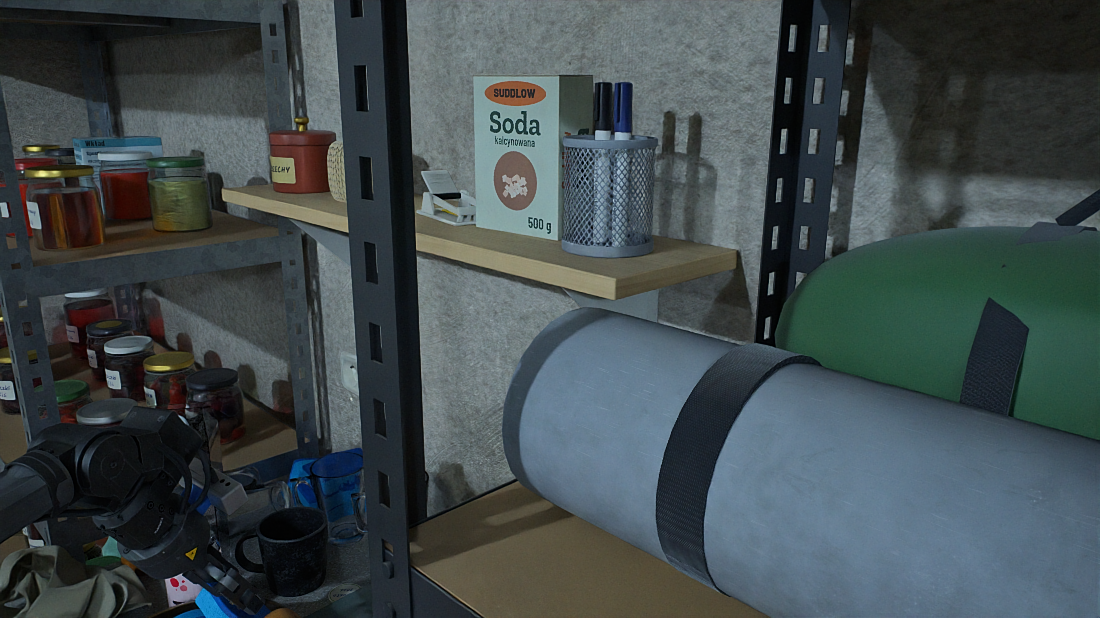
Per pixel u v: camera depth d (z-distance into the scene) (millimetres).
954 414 301
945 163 583
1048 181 539
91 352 1598
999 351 387
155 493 775
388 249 348
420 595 389
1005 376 383
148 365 1393
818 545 294
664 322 800
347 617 993
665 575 388
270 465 1303
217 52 1412
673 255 691
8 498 631
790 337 503
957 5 558
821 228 630
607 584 381
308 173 1043
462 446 1098
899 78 595
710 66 707
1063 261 387
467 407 1072
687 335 393
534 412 399
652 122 764
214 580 853
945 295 414
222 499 812
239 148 1422
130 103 1774
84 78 1781
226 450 1324
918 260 437
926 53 578
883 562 278
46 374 1044
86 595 981
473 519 436
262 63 1300
